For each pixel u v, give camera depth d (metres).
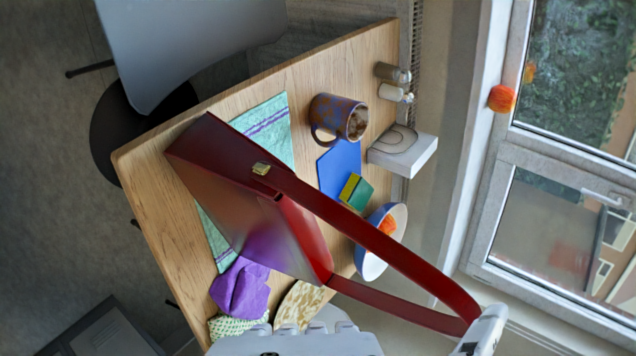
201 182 0.499
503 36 0.888
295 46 1.184
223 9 0.809
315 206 0.406
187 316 0.665
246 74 1.530
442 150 1.155
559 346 1.207
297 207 0.455
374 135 0.967
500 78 0.998
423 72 1.055
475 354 0.147
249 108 0.600
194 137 0.499
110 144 1.157
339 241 1.028
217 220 0.590
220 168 0.460
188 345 1.680
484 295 1.412
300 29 1.138
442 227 1.317
